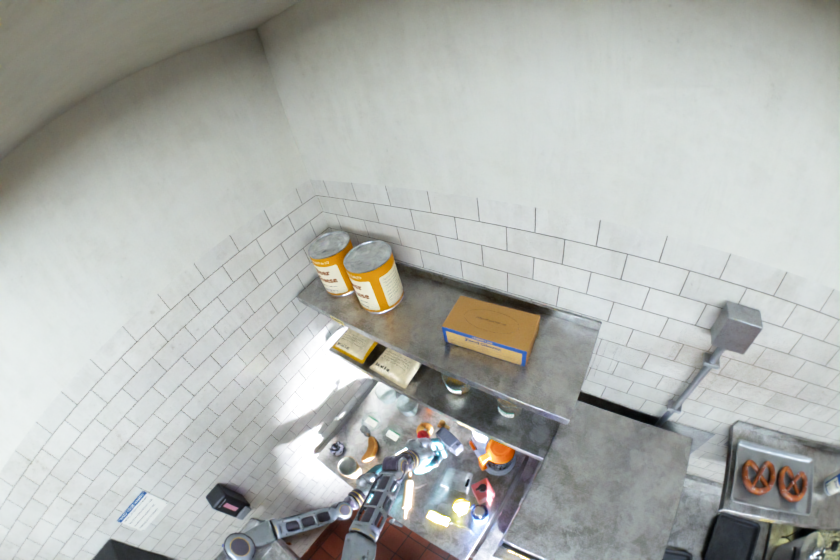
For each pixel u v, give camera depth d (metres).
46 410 0.484
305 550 1.668
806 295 0.352
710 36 0.278
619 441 0.800
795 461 0.427
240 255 1.016
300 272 1.255
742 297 0.479
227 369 1.053
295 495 1.494
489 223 0.823
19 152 0.354
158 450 0.829
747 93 0.287
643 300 0.667
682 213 0.493
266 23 0.767
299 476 1.495
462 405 1.079
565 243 0.719
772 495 0.409
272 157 1.020
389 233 1.102
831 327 0.314
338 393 1.625
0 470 0.290
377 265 0.941
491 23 0.491
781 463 0.457
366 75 0.729
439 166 0.798
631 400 0.893
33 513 0.354
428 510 1.215
